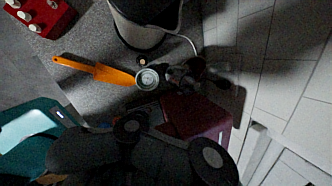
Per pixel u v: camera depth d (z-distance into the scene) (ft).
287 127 0.625
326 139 0.466
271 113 0.704
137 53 1.068
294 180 0.751
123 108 1.256
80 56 0.919
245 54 0.773
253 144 0.842
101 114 1.199
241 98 0.940
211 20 0.999
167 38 1.100
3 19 2.357
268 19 0.561
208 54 1.231
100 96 1.117
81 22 0.827
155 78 1.197
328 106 0.434
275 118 0.685
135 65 1.109
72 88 0.998
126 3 0.342
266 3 0.544
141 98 1.279
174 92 1.194
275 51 0.578
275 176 0.906
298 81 0.515
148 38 0.594
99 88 1.082
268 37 0.592
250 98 0.844
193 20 1.105
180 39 1.145
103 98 1.135
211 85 1.375
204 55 1.316
